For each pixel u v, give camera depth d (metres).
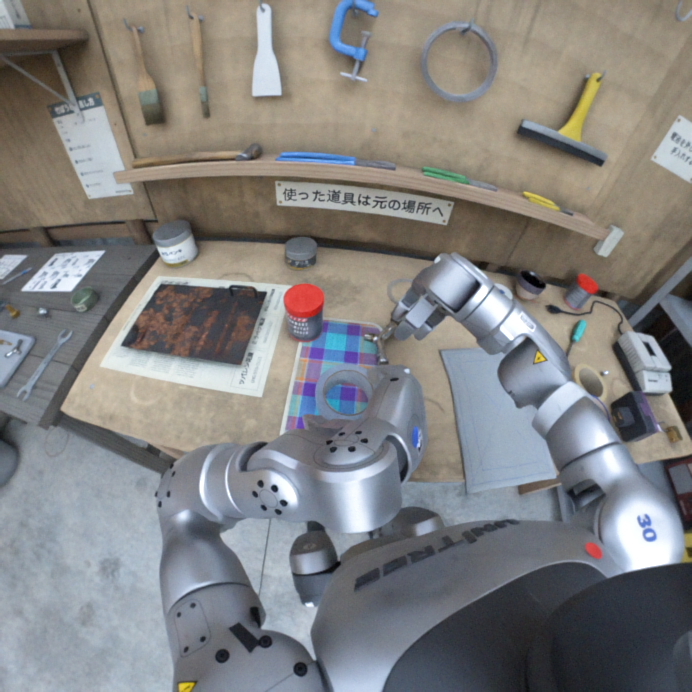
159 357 0.507
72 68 0.347
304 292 0.514
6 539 0.658
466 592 0.109
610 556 0.109
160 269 0.676
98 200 0.638
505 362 0.277
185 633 0.095
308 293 0.513
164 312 0.555
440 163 0.536
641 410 0.425
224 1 0.290
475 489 0.400
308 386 0.500
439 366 0.556
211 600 0.116
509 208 0.494
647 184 0.470
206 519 0.198
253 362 0.525
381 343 0.547
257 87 0.407
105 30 0.292
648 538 0.105
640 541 0.107
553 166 0.488
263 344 0.553
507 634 0.079
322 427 0.231
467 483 0.406
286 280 0.678
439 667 0.075
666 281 0.688
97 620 0.592
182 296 0.589
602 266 0.704
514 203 0.483
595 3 0.231
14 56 0.264
